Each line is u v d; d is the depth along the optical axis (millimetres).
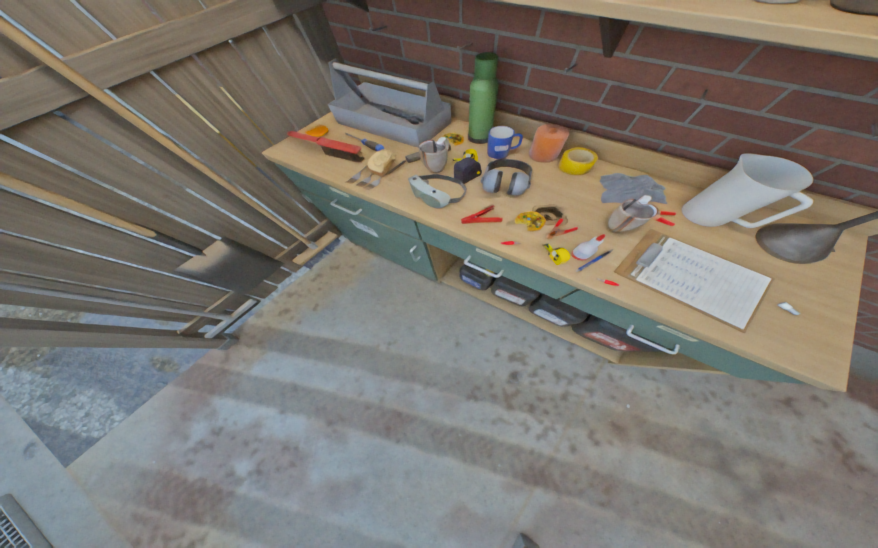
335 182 860
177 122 779
